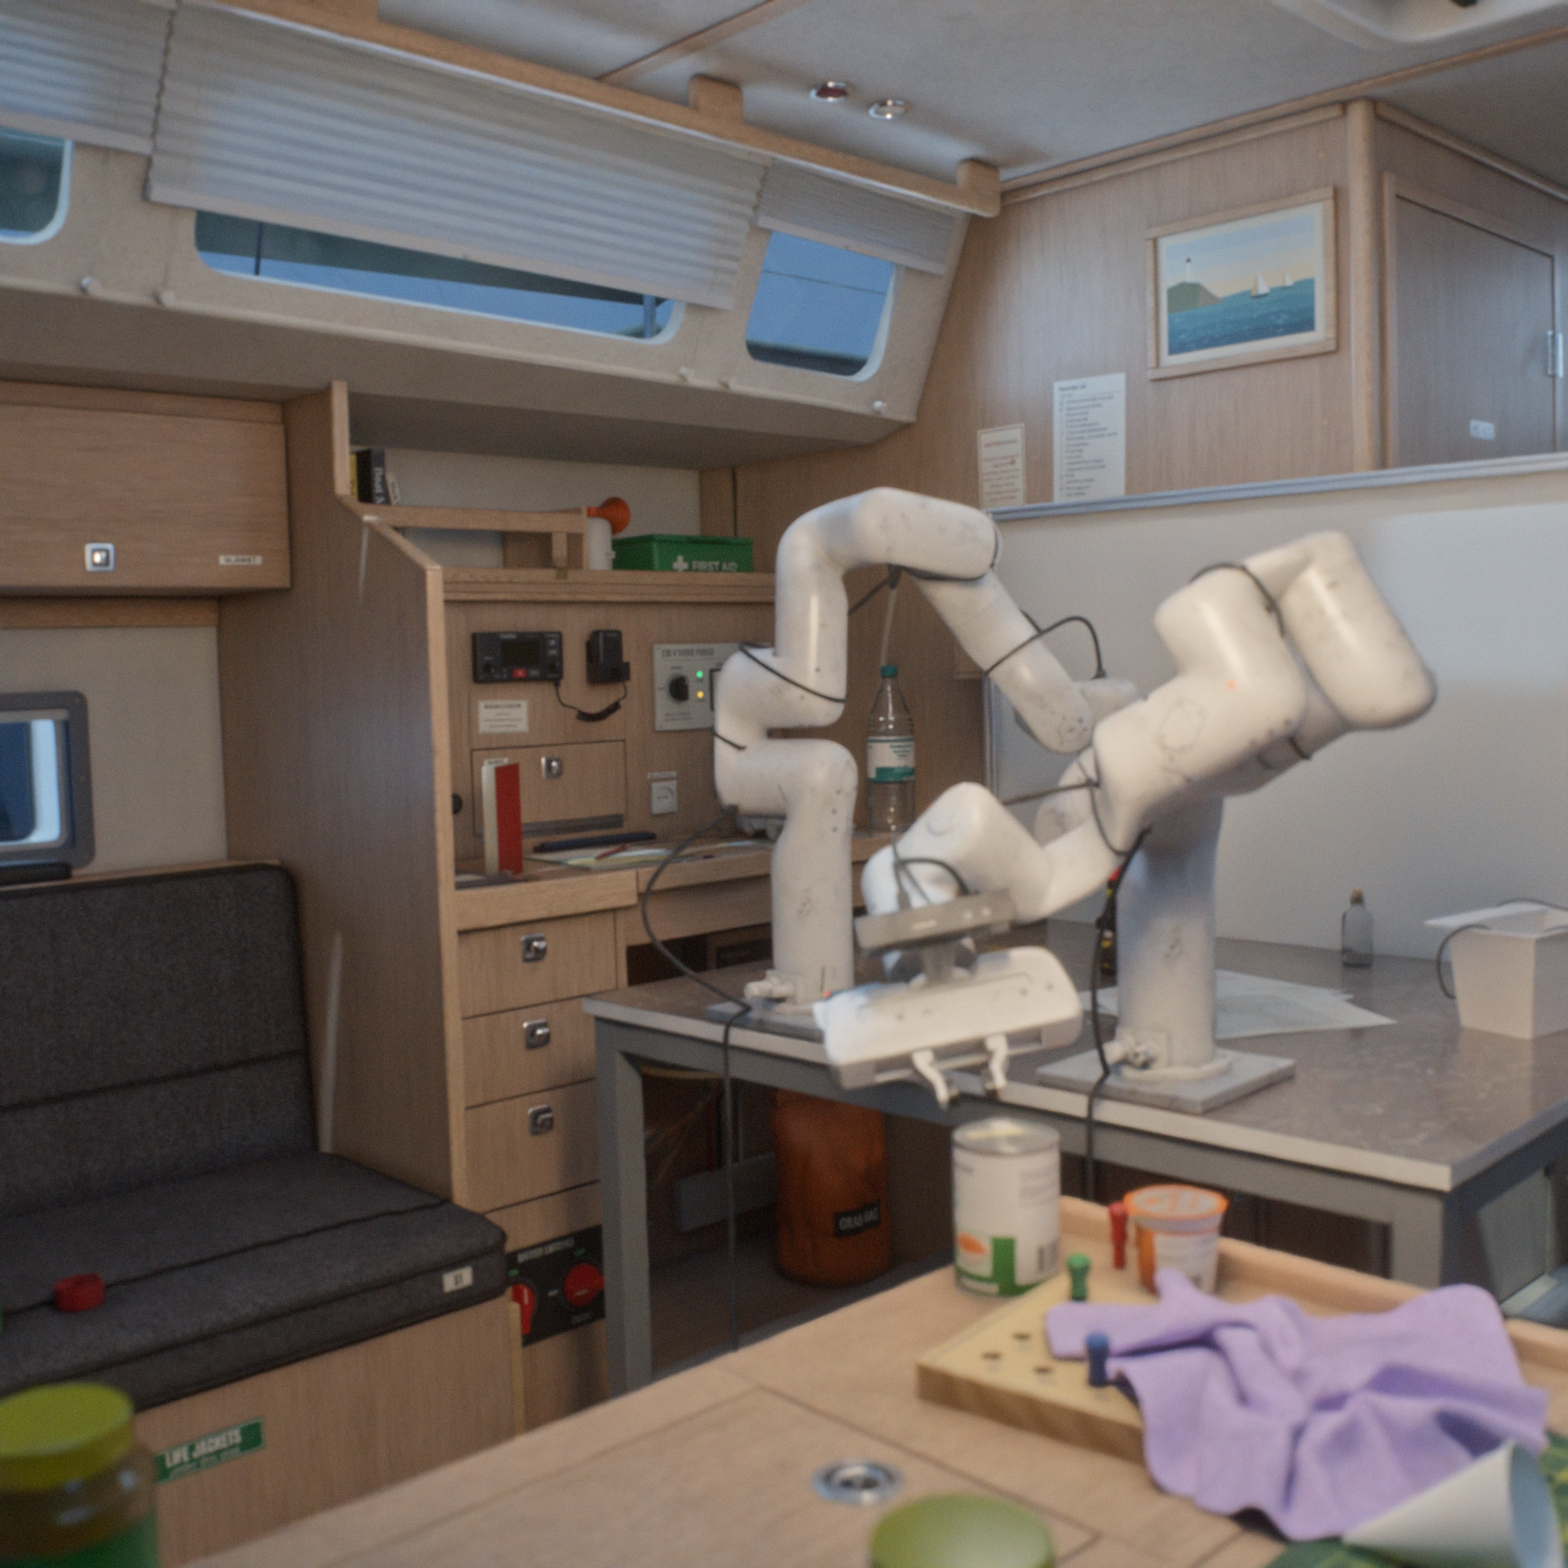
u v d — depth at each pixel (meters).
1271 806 2.353
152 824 2.627
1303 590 1.338
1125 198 2.705
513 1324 2.148
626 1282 2.115
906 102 2.389
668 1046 2.017
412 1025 2.309
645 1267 2.137
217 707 2.695
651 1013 2.020
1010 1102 1.650
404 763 2.275
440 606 2.210
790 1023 1.868
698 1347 2.820
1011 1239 1.137
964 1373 0.976
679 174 2.462
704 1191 3.259
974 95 2.366
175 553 2.354
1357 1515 0.834
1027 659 1.989
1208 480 2.631
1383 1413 0.884
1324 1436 0.874
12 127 1.802
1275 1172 1.446
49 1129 2.247
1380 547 2.211
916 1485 0.890
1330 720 1.403
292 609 2.488
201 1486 1.858
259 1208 2.176
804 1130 3.089
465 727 2.871
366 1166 2.423
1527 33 2.139
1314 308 2.470
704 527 3.534
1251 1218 2.634
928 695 3.100
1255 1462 0.859
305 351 2.244
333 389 2.354
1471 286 2.637
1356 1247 2.521
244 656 2.618
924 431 3.062
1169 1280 1.026
